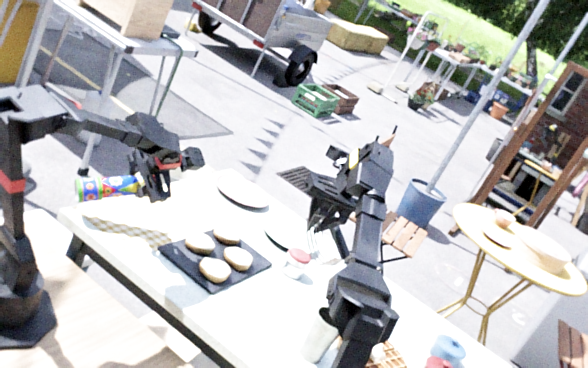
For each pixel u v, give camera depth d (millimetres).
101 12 3033
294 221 1873
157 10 2937
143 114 1183
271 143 4759
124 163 3401
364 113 7041
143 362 1231
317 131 5590
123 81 4472
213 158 4010
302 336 1378
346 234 3923
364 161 1108
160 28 3030
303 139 5204
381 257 3322
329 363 1337
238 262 1462
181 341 1995
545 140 4564
